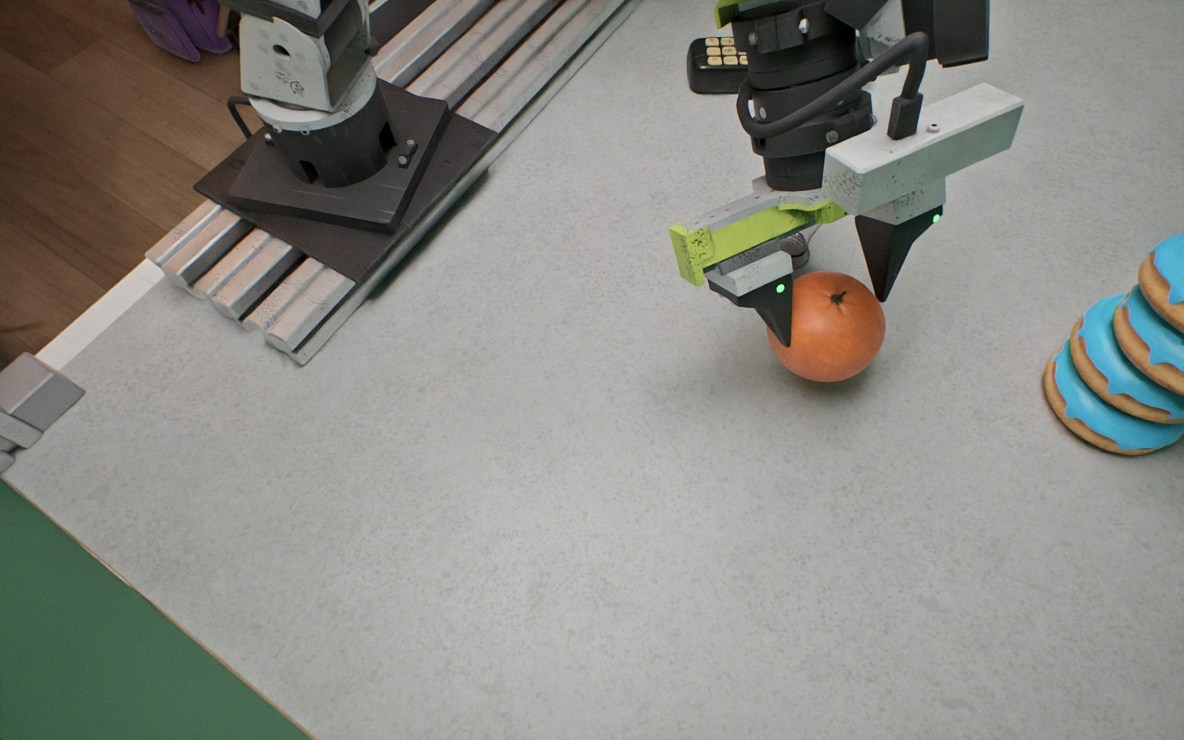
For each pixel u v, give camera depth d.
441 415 0.507
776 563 0.451
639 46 0.704
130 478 0.488
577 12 0.677
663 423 0.501
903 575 0.445
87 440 0.503
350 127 0.496
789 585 0.444
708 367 0.522
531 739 0.405
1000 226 0.582
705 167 0.621
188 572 0.455
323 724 0.410
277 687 0.421
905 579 0.444
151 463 0.493
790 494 0.473
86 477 0.489
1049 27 0.706
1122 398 0.442
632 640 0.430
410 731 0.408
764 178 0.405
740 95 0.363
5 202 1.668
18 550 0.375
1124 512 0.462
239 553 0.461
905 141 0.290
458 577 0.450
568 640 0.430
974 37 0.296
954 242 0.575
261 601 0.446
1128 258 0.563
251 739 0.343
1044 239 0.575
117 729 0.264
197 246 0.538
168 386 0.523
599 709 0.411
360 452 0.494
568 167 0.625
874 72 0.273
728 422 0.500
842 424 0.497
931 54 0.315
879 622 0.432
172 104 1.825
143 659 0.348
